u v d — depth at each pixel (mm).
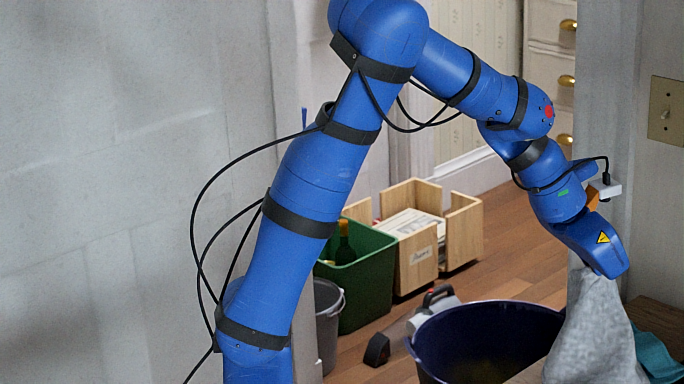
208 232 2647
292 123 2785
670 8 1783
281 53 2685
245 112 2608
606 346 1658
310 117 3888
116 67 2358
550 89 4330
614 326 1654
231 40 2524
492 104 1419
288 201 1316
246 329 1370
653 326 1869
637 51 1840
